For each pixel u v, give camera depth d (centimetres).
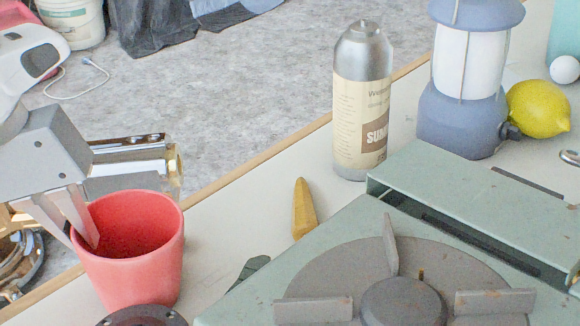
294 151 92.9
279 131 256.8
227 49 313.9
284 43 317.4
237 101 275.6
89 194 176.9
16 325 69.2
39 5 308.0
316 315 57.4
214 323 58.3
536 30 121.4
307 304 56.6
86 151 61.3
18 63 54.9
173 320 63.6
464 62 82.6
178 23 335.7
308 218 76.6
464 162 73.1
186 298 71.6
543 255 61.3
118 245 72.4
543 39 118.4
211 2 337.6
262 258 74.5
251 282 62.1
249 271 73.0
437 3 82.6
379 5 350.1
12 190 61.1
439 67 86.3
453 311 58.1
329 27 330.2
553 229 64.1
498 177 70.8
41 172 59.6
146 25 326.1
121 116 268.7
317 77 290.0
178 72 297.1
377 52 77.4
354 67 77.9
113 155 174.9
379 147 84.7
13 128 56.7
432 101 88.5
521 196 68.2
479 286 60.7
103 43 322.7
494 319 57.6
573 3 101.6
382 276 62.1
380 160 86.0
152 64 303.9
